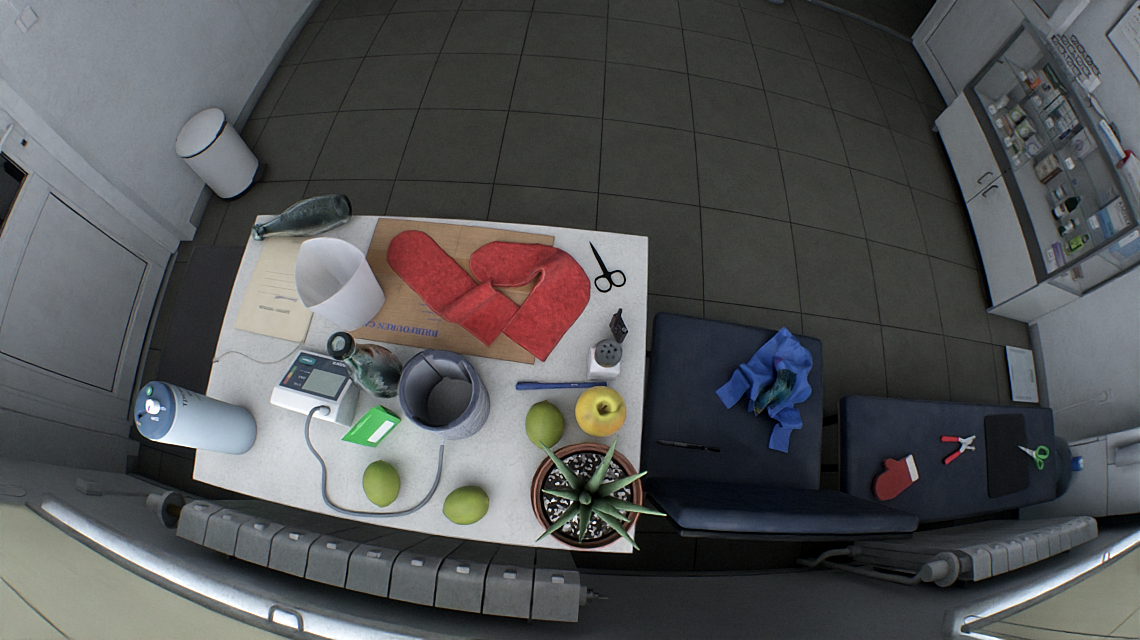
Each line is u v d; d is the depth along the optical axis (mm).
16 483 553
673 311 1590
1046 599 466
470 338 762
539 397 744
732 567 1351
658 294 1605
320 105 1830
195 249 1599
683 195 1729
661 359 1050
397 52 1936
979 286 1706
